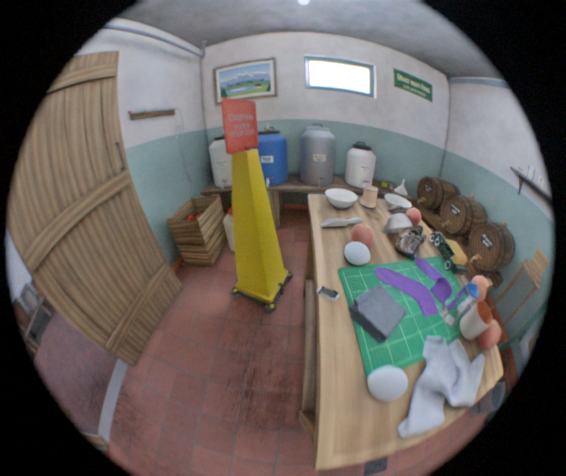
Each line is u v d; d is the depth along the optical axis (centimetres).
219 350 94.3
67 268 35.2
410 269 41.7
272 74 135.8
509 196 49.6
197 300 126.8
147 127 90.6
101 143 45.0
